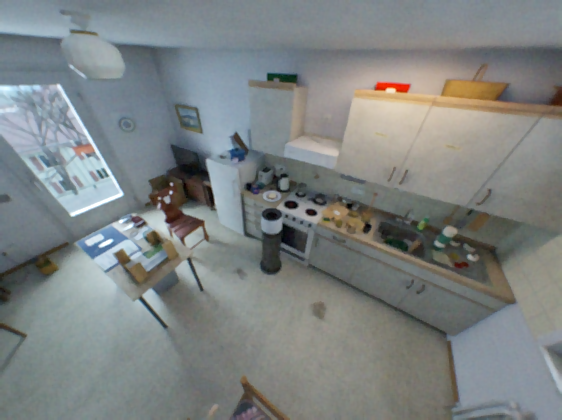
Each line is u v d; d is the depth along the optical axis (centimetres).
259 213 253.9
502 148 122.7
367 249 190.6
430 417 152.4
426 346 191.8
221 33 110.3
